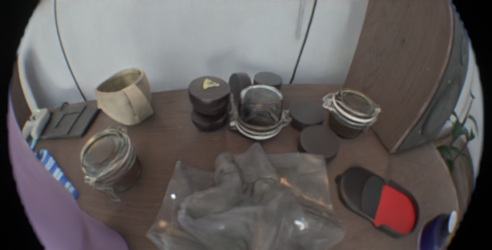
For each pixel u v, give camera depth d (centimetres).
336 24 34.7
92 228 9.1
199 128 25.7
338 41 37.9
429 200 15.3
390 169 20.6
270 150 23.9
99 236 9.4
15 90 14.2
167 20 31.3
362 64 27.4
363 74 27.6
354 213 16.7
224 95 23.0
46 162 18.4
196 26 33.3
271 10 32.3
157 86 42.3
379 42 22.1
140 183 19.5
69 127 24.2
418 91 16.1
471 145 52.4
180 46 35.9
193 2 29.6
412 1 12.5
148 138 25.1
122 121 24.7
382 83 23.1
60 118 26.1
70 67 29.5
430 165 19.9
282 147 24.3
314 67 42.9
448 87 12.2
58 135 22.8
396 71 19.7
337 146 21.2
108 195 17.6
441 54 10.7
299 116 25.8
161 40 34.2
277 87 32.6
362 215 15.9
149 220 16.1
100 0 24.1
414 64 16.0
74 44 28.8
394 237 13.2
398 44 18.2
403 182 18.7
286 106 31.1
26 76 25.8
